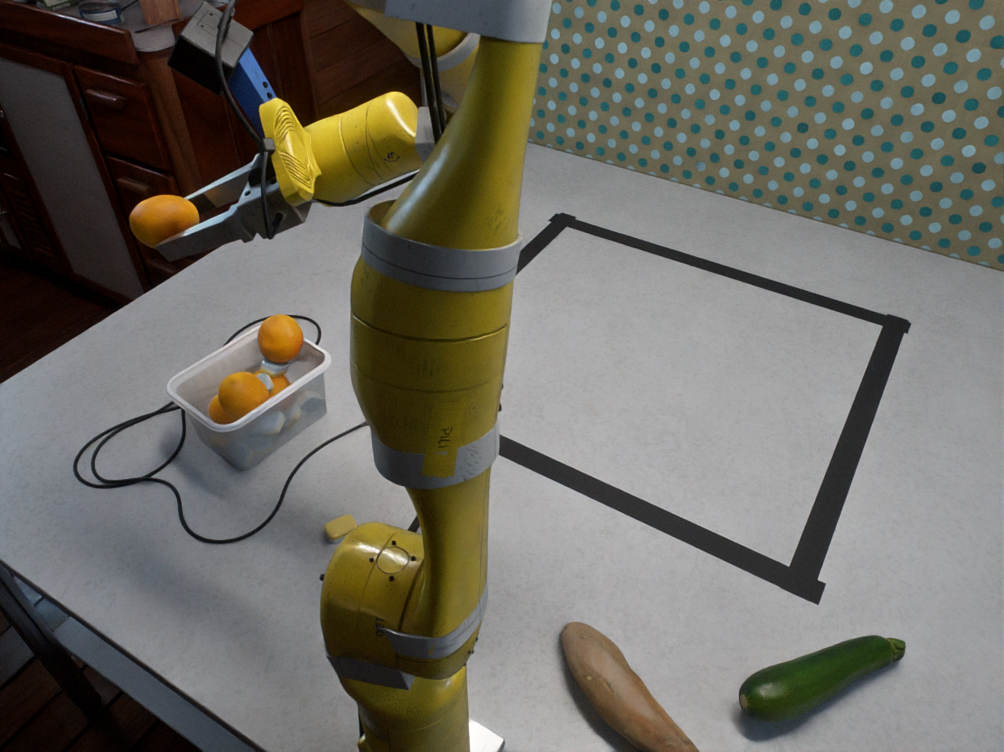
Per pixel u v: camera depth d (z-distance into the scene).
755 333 1.249
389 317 0.402
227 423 1.019
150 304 1.295
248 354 1.088
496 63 0.347
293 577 0.906
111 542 0.941
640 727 0.739
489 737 0.756
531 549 0.938
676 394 1.142
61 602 0.880
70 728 1.494
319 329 1.241
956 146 1.307
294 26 1.959
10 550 0.932
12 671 1.579
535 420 1.100
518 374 1.172
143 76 1.693
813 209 1.499
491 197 0.378
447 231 0.380
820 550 0.939
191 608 0.876
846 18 1.282
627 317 1.278
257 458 1.043
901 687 0.813
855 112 1.359
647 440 1.073
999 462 1.047
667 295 1.324
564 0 1.517
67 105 1.879
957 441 1.075
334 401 1.126
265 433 1.014
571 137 1.688
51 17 1.698
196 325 1.254
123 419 1.096
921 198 1.384
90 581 0.901
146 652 0.836
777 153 1.473
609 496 0.999
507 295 0.422
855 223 1.472
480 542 0.500
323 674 0.819
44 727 1.495
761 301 1.313
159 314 1.275
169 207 0.753
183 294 1.316
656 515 0.977
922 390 1.152
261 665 0.826
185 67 0.625
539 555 0.931
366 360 0.423
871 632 0.859
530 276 1.363
